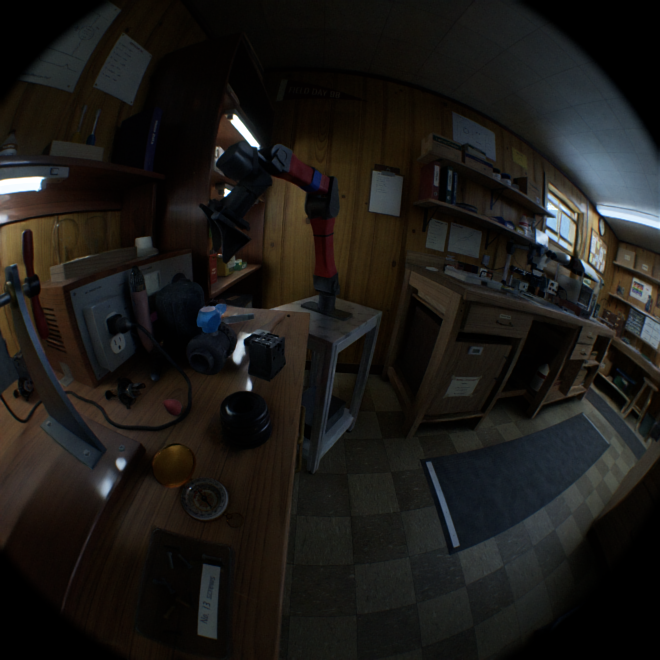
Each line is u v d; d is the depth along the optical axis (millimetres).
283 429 264
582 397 1134
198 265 637
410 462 965
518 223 1173
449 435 1118
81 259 234
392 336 1559
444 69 539
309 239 1342
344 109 964
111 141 335
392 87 850
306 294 1489
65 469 101
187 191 538
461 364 930
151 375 297
